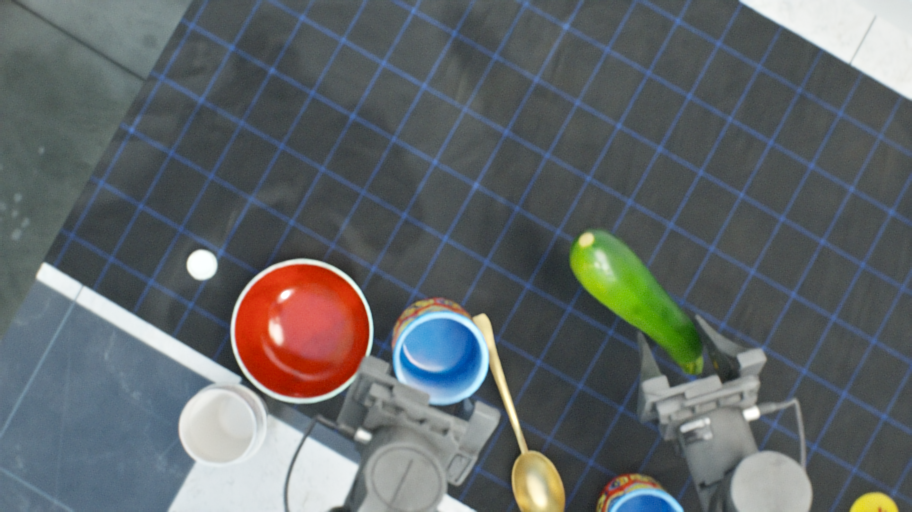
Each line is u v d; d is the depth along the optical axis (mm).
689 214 1099
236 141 1101
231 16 1104
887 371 1095
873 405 1094
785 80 1102
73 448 1094
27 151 1844
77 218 1099
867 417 1094
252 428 1088
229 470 1093
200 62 1103
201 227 1098
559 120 1101
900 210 1099
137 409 1095
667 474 1092
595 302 1097
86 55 1848
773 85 1102
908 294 1097
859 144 1101
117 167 1100
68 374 1096
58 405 1095
